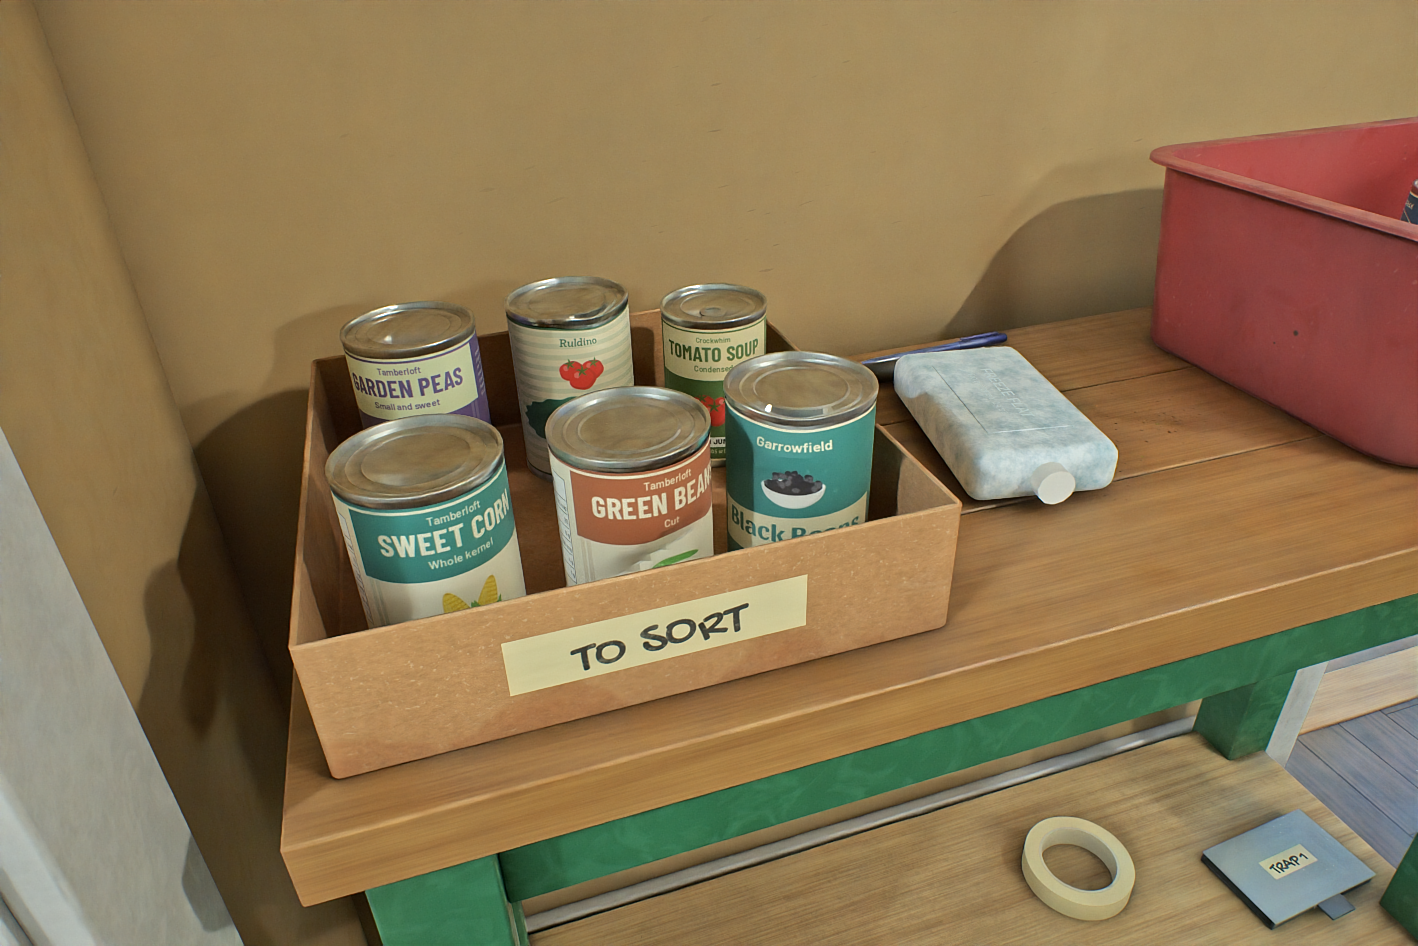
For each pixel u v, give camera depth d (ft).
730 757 1.416
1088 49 2.415
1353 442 2.010
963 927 3.147
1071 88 2.454
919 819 3.524
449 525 1.291
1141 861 3.342
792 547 1.379
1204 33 2.498
